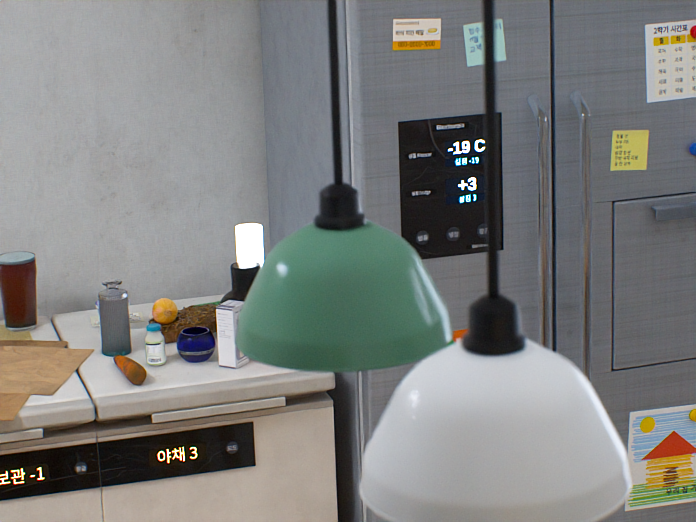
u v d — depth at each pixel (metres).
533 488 1.388
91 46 3.866
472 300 3.445
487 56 1.395
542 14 3.346
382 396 3.438
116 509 3.441
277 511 3.543
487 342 1.438
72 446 3.380
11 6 3.793
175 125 3.964
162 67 3.924
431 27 3.286
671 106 3.472
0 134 3.853
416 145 3.333
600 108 3.428
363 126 3.296
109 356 3.608
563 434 1.407
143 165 3.965
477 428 1.397
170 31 3.910
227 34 3.949
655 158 3.489
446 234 3.393
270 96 3.894
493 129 1.410
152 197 3.989
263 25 3.886
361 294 1.782
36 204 3.914
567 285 3.498
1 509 3.372
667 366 3.611
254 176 4.047
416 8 3.270
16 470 3.358
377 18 3.253
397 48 3.277
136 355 3.609
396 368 3.433
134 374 3.420
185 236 4.033
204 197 4.024
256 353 1.813
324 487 3.560
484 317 1.436
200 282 4.070
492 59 1.396
